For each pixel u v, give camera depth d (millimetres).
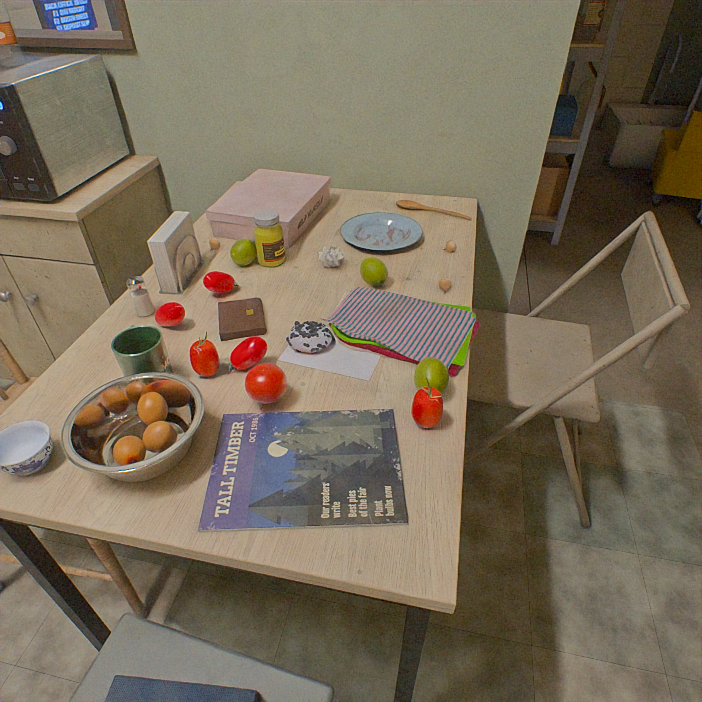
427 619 686
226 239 1305
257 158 1563
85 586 1357
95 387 884
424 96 1351
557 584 1346
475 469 1636
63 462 759
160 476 737
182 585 1356
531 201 1468
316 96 1410
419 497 704
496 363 1354
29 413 837
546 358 1368
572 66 3015
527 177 1427
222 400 855
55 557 1421
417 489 714
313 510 684
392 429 793
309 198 1319
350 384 882
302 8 1282
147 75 1472
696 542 1433
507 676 1182
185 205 1725
